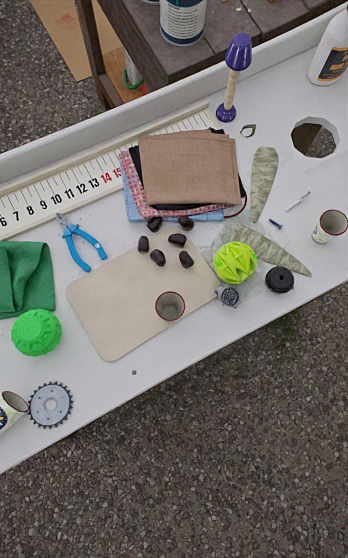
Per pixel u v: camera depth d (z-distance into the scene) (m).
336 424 1.494
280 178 0.768
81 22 1.516
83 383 0.646
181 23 0.899
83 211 0.736
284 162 0.779
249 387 1.522
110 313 0.676
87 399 0.639
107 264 0.702
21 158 0.712
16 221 0.717
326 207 0.752
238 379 1.529
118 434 1.461
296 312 1.614
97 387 0.645
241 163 0.775
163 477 1.425
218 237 0.728
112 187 0.743
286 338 1.582
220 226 0.735
